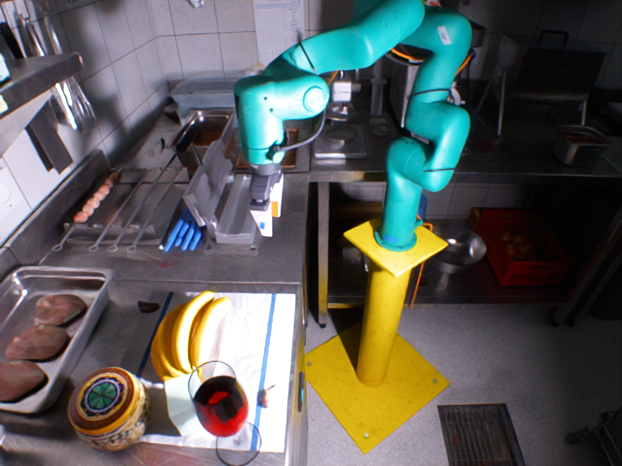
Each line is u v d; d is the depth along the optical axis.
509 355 1.636
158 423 0.570
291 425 0.581
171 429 0.563
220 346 0.685
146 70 1.463
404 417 1.425
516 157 1.243
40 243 0.868
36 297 0.778
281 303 0.764
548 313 1.811
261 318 0.734
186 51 1.591
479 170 1.174
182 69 1.644
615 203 1.587
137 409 0.516
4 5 0.735
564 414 1.405
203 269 0.845
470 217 2.070
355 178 1.193
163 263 0.862
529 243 1.831
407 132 1.401
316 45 0.646
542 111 1.586
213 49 1.585
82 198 1.038
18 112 0.660
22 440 0.537
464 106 1.618
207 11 1.483
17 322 0.723
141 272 0.840
